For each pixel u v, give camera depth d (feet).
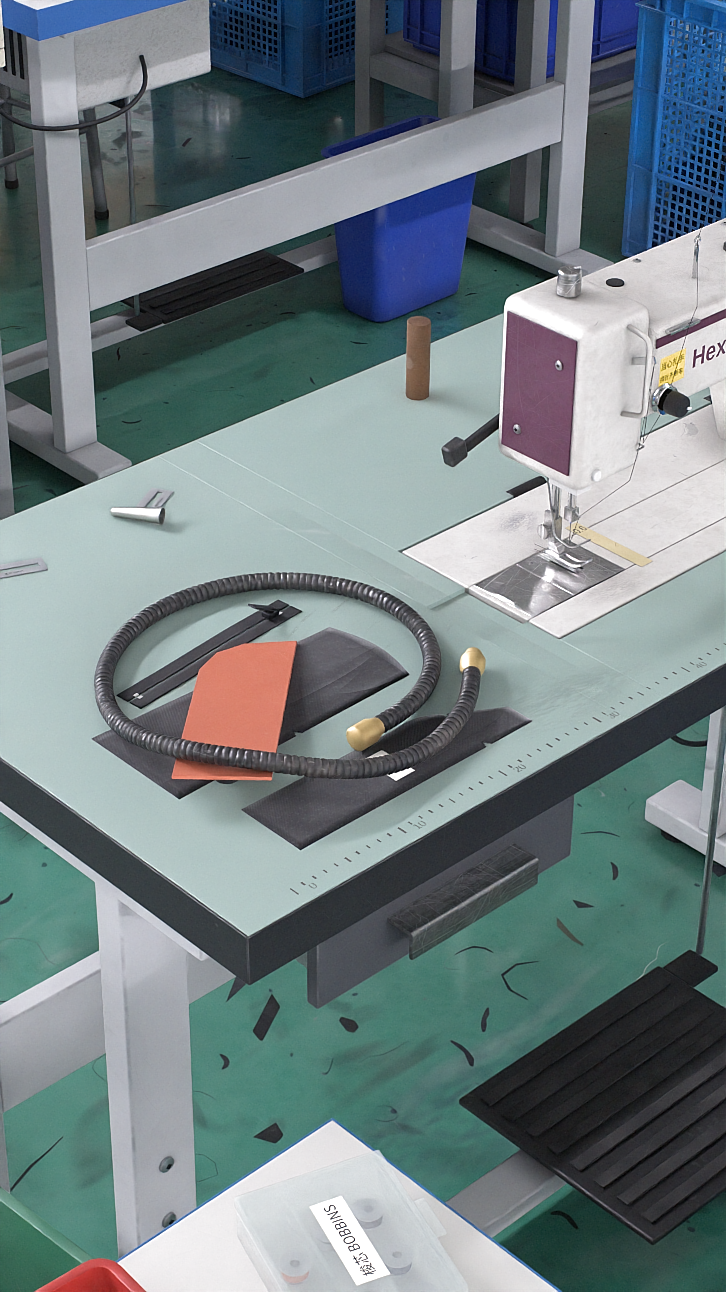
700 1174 7.644
